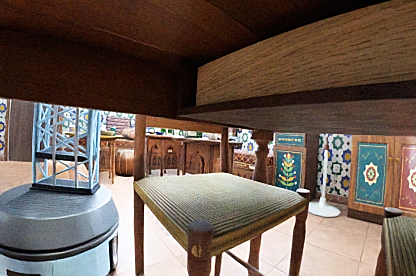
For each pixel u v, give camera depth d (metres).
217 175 0.717
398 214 0.291
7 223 0.412
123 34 0.287
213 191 0.509
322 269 0.842
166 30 0.279
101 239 0.621
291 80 0.220
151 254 0.940
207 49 0.340
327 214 1.542
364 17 0.150
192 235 0.255
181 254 0.980
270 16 0.225
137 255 0.541
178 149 2.740
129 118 3.556
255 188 0.558
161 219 0.350
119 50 0.349
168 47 0.338
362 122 0.239
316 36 0.194
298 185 1.905
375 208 1.293
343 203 1.867
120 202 1.607
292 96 0.184
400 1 0.121
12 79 0.233
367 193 1.366
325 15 0.200
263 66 0.256
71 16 0.222
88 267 0.553
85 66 0.324
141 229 0.547
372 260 0.838
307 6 0.193
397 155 1.183
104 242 0.639
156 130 4.070
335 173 1.979
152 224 1.293
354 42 0.160
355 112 0.177
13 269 0.386
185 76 0.380
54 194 0.674
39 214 0.484
